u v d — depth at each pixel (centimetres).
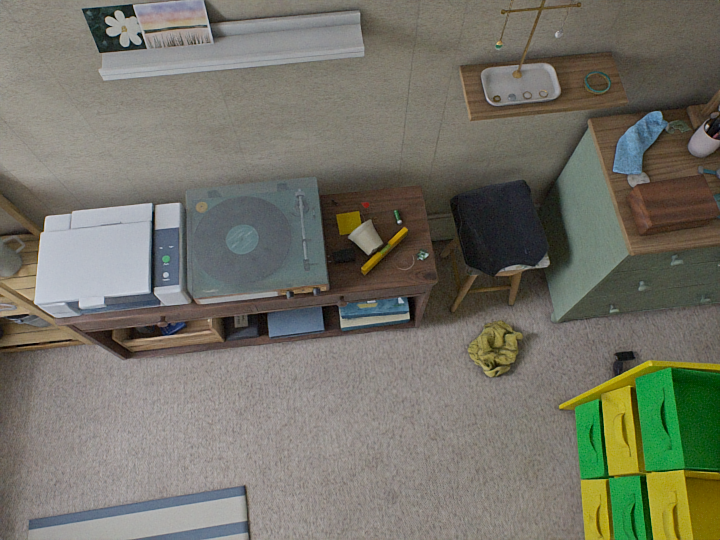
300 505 215.5
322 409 228.3
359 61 148.9
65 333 227.3
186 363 235.1
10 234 210.1
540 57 155.4
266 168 189.6
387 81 157.2
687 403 167.2
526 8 131.8
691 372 156.4
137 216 175.5
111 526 212.3
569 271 212.1
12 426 226.1
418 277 181.9
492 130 184.5
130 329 222.2
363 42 142.9
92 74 142.3
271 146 178.7
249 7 129.1
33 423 226.5
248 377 233.0
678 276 194.1
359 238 179.4
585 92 151.2
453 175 207.8
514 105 149.7
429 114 173.0
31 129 158.5
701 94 179.6
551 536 211.5
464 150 193.4
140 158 176.6
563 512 214.5
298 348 237.3
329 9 132.3
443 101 168.0
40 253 170.0
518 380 232.4
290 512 214.6
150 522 212.8
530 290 246.4
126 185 189.3
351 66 150.2
